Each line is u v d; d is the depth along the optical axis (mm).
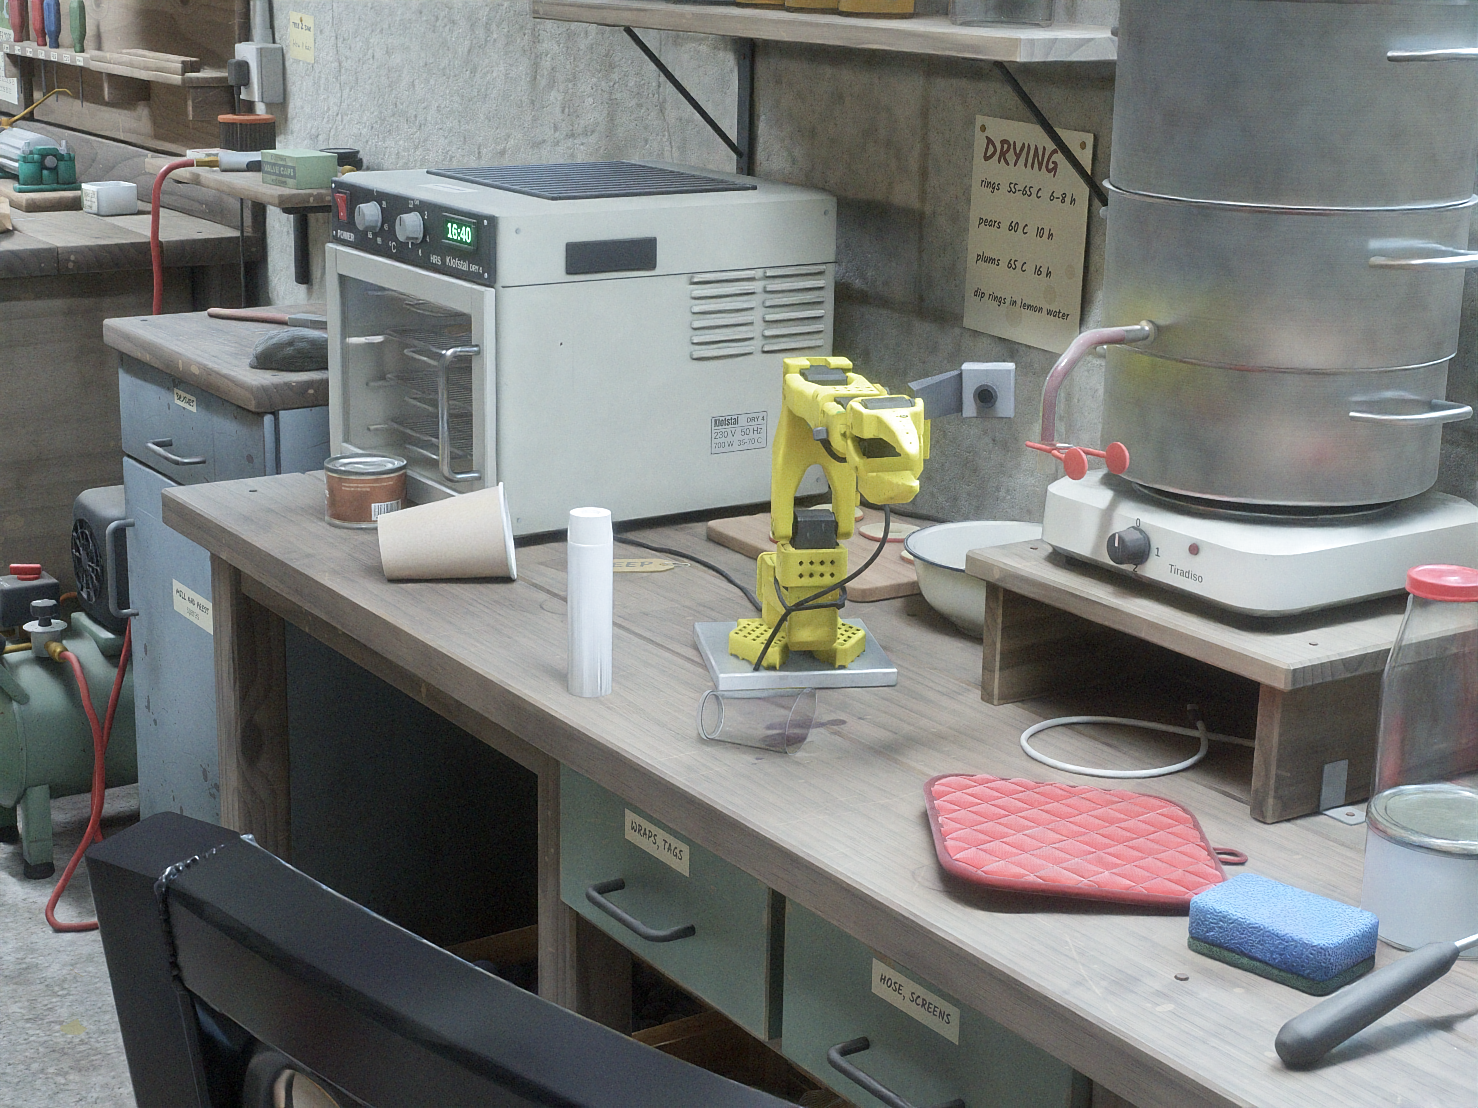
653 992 2647
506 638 1995
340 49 3524
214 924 426
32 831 3476
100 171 4398
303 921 422
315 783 2789
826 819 1607
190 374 2781
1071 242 2227
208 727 2920
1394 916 1421
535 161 3075
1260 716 1604
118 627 3509
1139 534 1688
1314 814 1634
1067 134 2213
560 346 2242
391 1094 395
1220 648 1614
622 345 2280
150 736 3108
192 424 2836
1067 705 1853
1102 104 2177
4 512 3810
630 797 1732
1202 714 1809
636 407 2305
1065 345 2253
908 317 2460
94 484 3883
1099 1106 1391
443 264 2265
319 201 3221
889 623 2059
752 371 2372
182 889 436
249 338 2903
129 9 4170
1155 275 1645
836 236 2547
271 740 2526
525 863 2982
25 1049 2977
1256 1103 1230
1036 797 1598
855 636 1908
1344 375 1615
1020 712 1833
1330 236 1584
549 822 1929
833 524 1834
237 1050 458
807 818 1609
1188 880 1484
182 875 440
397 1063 391
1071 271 2233
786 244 2360
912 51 2048
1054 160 2233
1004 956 1400
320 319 2979
